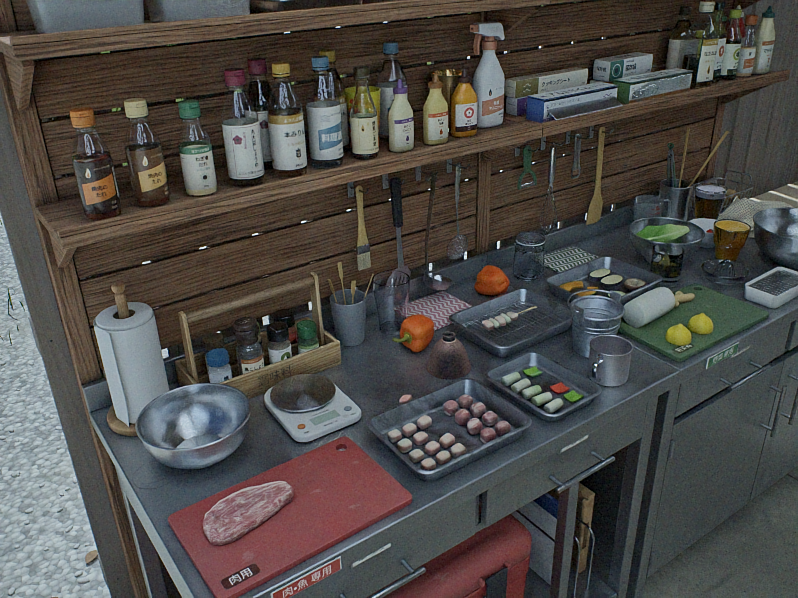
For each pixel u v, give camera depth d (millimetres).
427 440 1396
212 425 1445
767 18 2234
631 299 1896
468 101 1653
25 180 1333
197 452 1274
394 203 1759
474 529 1411
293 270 1723
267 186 1372
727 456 2001
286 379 1561
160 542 1208
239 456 1381
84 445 1620
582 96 1836
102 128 1362
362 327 1727
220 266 1607
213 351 1519
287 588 1116
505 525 1631
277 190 1387
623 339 1581
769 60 2289
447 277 1992
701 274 2041
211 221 1557
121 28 1128
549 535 1872
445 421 1457
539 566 1949
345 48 1596
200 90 1444
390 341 1753
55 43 1083
